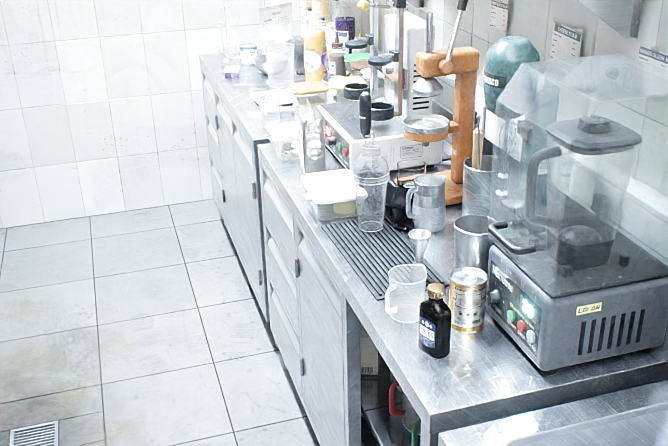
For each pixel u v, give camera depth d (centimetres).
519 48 159.9
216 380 282.3
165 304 329.1
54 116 381.8
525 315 143.1
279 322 263.5
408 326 157.9
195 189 419.1
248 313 321.6
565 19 184.6
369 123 212.6
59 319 320.4
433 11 254.9
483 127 218.1
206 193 421.9
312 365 222.1
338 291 181.4
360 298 167.8
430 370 144.8
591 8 155.3
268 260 266.1
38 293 339.2
